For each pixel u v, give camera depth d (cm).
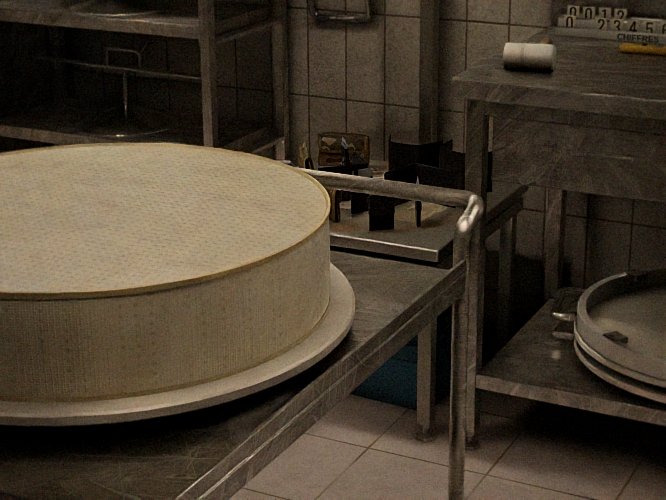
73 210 174.5
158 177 187.8
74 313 148.3
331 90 397.5
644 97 284.7
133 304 149.2
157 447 149.6
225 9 387.3
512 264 374.1
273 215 171.9
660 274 356.0
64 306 147.9
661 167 291.9
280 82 399.7
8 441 151.2
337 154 380.9
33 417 148.8
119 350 150.5
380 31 384.7
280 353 162.8
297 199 177.9
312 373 167.0
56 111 419.9
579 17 348.4
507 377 323.9
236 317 156.0
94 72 434.0
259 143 397.0
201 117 411.3
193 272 153.3
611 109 288.0
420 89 377.9
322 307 172.3
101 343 149.8
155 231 166.5
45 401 151.4
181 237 164.4
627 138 293.3
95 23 379.0
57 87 437.4
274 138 402.0
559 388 318.1
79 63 406.5
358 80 392.5
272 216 171.5
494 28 369.2
